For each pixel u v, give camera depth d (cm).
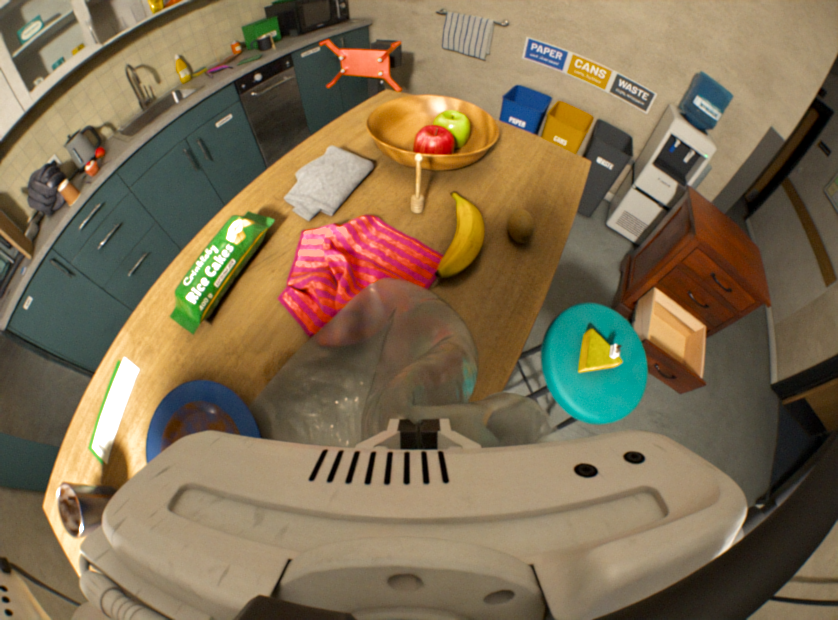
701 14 46.2
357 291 38.6
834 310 65.9
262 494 7.1
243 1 108.2
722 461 108.3
